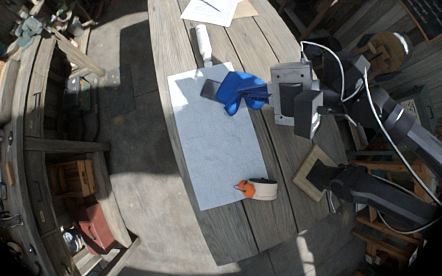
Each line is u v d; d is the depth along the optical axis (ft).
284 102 0.884
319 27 4.383
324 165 1.220
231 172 1.249
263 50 1.638
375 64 2.401
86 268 1.791
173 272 2.660
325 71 0.719
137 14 5.319
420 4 1.186
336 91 0.709
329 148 1.325
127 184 3.485
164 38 1.644
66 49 2.664
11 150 0.956
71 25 3.793
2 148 0.927
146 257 2.776
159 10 1.798
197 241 3.085
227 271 2.746
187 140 1.320
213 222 1.101
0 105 0.917
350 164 0.868
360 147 3.406
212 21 1.723
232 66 1.553
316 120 0.617
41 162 1.405
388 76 2.431
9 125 1.057
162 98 1.429
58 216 2.082
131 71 4.505
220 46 1.627
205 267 2.786
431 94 1.542
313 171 1.191
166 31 1.677
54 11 3.337
